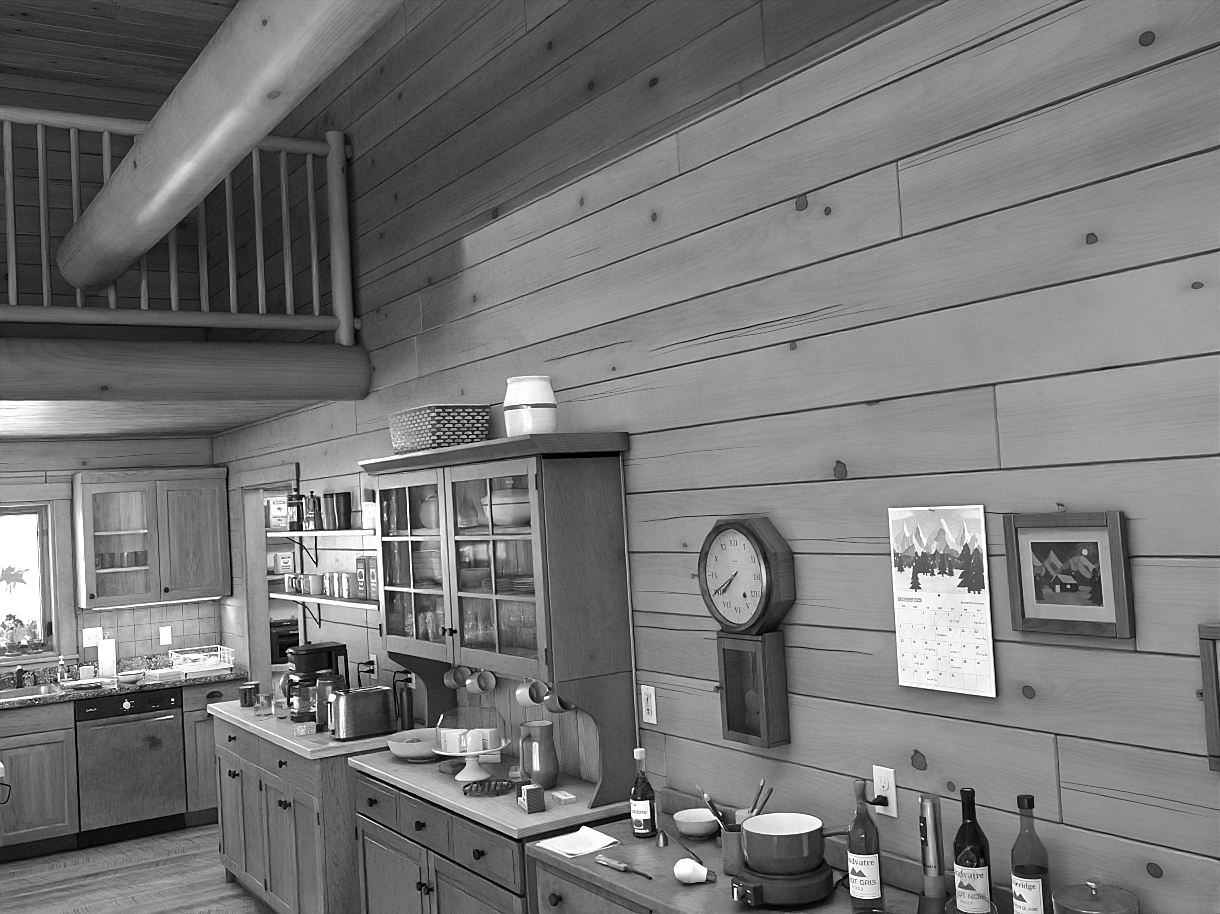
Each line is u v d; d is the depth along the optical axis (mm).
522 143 4288
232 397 5283
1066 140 2401
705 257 3407
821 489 3029
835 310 2971
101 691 6867
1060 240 2419
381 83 5367
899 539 2796
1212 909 2180
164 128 3326
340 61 2684
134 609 7596
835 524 2990
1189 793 2214
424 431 4365
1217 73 2134
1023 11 2479
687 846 3252
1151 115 2244
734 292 3302
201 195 3700
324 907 4729
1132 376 2292
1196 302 2179
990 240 2566
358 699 4897
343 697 4876
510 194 4373
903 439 2793
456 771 4217
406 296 5200
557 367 4121
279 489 8178
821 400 3021
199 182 3512
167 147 3359
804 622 3095
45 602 7437
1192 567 2198
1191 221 2183
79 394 4914
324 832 4752
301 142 5551
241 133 3081
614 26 3772
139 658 7581
